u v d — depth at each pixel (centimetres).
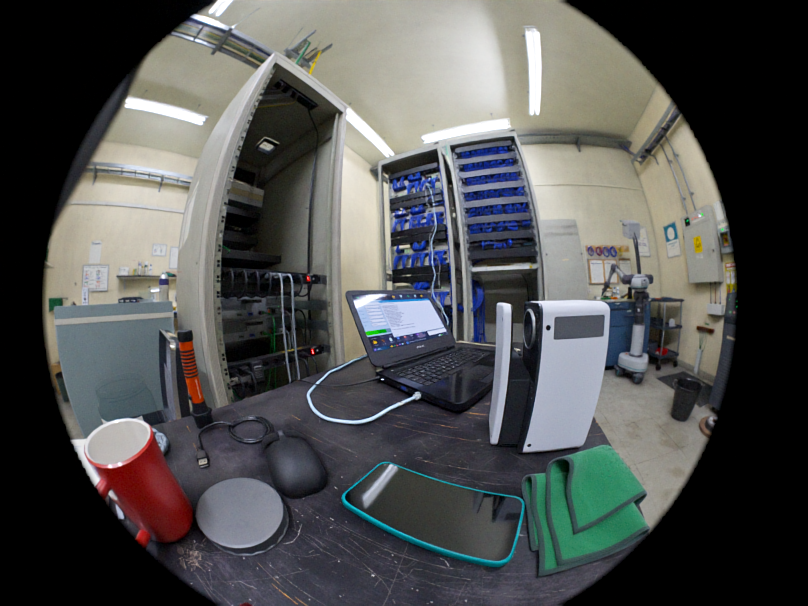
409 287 160.1
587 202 183.8
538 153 209.7
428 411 31.6
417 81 146.0
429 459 20.0
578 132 156.6
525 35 51.5
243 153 105.8
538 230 104.4
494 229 123.8
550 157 201.3
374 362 48.4
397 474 17.0
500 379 20.1
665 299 93.0
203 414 20.5
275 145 105.7
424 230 146.1
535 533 6.7
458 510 11.4
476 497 12.5
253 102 43.5
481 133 226.7
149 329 50.3
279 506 10.7
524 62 86.4
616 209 159.3
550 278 214.2
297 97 72.0
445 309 141.2
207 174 49.5
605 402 101.2
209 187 43.4
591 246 188.1
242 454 17.7
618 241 164.6
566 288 202.6
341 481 16.5
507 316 19.7
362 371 53.3
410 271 152.7
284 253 110.0
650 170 89.9
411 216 156.8
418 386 37.6
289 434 20.2
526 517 8.9
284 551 6.8
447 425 26.9
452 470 17.6
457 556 6.8
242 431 22.5
